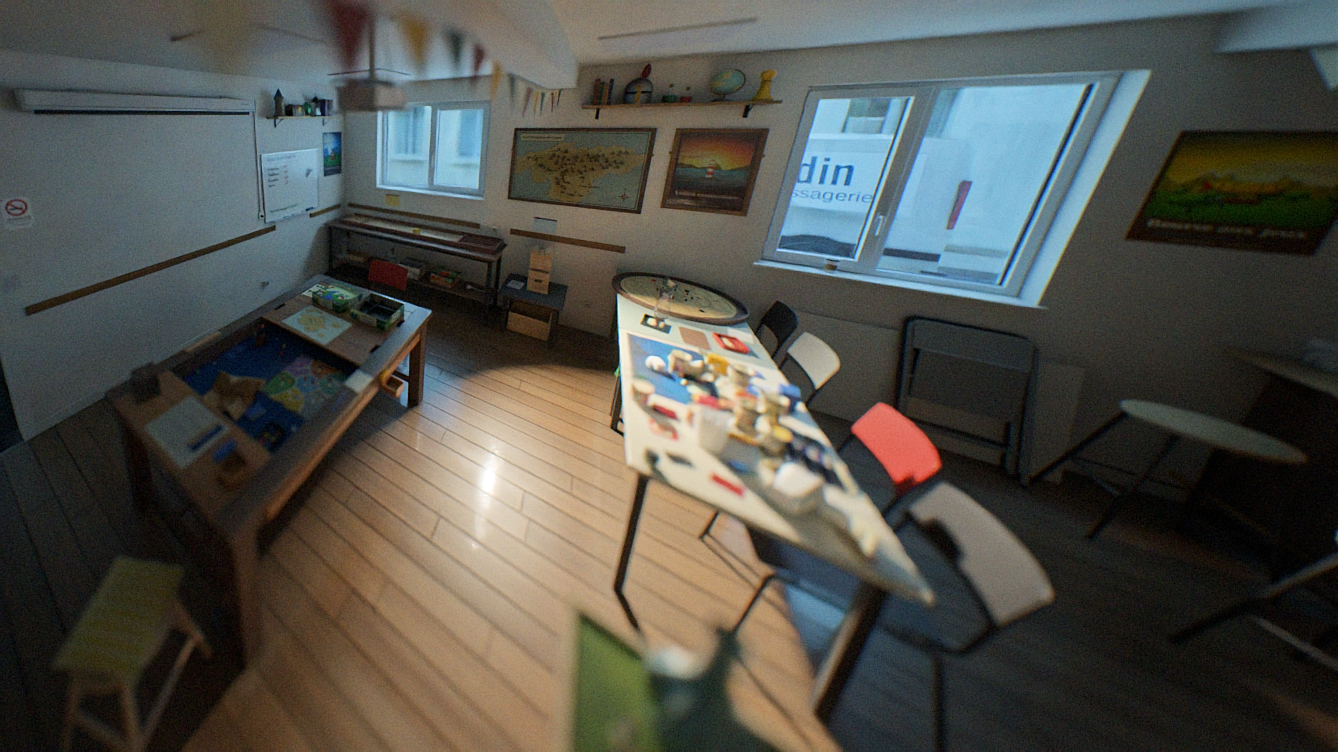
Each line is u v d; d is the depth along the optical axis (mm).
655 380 1895
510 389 2814
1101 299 1970
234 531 1210
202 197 3277
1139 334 1925
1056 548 1745
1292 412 1680
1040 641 1440
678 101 2848
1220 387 1826
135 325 2927
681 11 1513
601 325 3470
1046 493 1995
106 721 1280
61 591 1638
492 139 3765
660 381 1887
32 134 2243
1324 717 1252
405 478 2130
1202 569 1657
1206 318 1816
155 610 1217
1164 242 1843
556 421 2513
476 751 1209
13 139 2174
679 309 2545
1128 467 2011
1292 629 1463
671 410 1688
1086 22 1809
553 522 1888
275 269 4181
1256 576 1631
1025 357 2077
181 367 2056
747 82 2608
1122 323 1947
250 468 1398
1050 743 1209
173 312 3190
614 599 1584
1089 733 1227
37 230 2326
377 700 1318
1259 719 1250
